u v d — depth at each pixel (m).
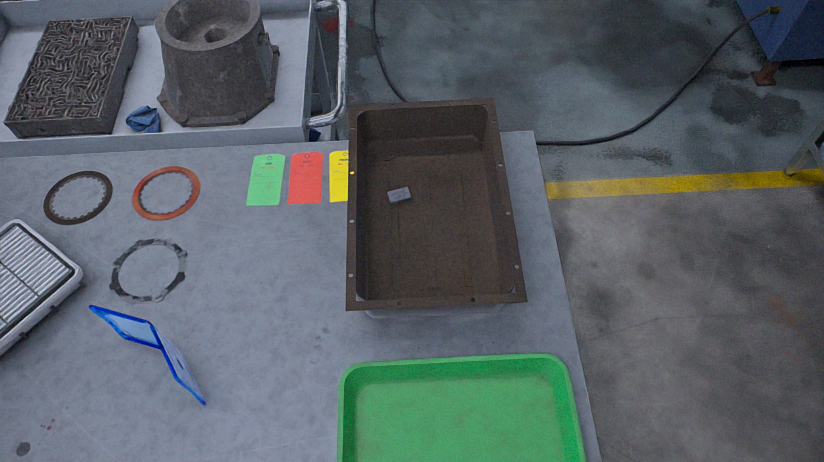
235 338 0.942
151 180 1.120
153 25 1.477
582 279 1.989
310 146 1.155
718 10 2.715
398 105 1.095
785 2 2.207
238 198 1.092
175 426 0.870
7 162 1.155
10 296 0.944
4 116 1.320
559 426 0.850
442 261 1.006
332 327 0.948
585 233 2.087
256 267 1.012
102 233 1.058
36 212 1.088
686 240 2.060
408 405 0.874
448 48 2.628
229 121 1.277
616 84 2.476
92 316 0.970
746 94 2.426
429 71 2.552
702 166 2.233
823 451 1.674
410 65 2.575
